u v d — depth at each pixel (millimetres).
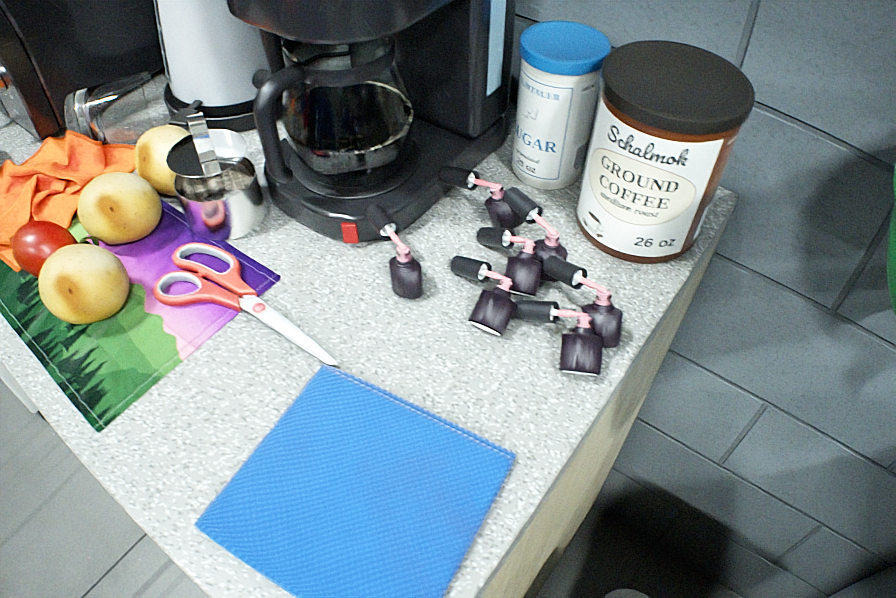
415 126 677
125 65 759
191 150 578
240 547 409
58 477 1387
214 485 449
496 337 536
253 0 457
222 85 693
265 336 537
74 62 694
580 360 493
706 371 871
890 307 618
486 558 416
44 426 1475
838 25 481
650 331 541
